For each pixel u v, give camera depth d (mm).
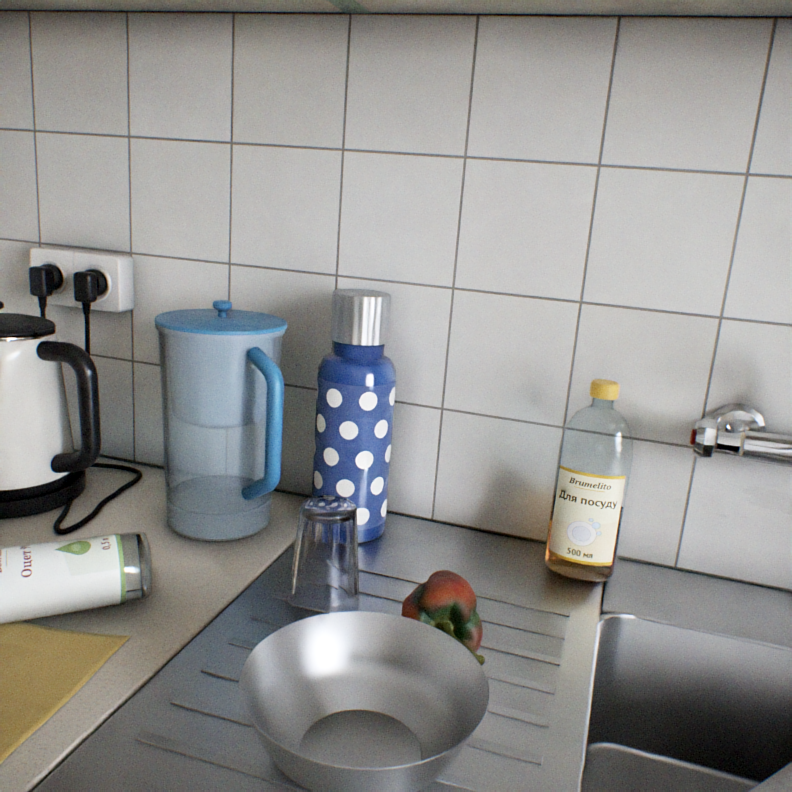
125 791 515
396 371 887
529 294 881
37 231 1066
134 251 1026
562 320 876
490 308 898
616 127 814
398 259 918
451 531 956
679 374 851
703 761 804
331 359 862
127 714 588
